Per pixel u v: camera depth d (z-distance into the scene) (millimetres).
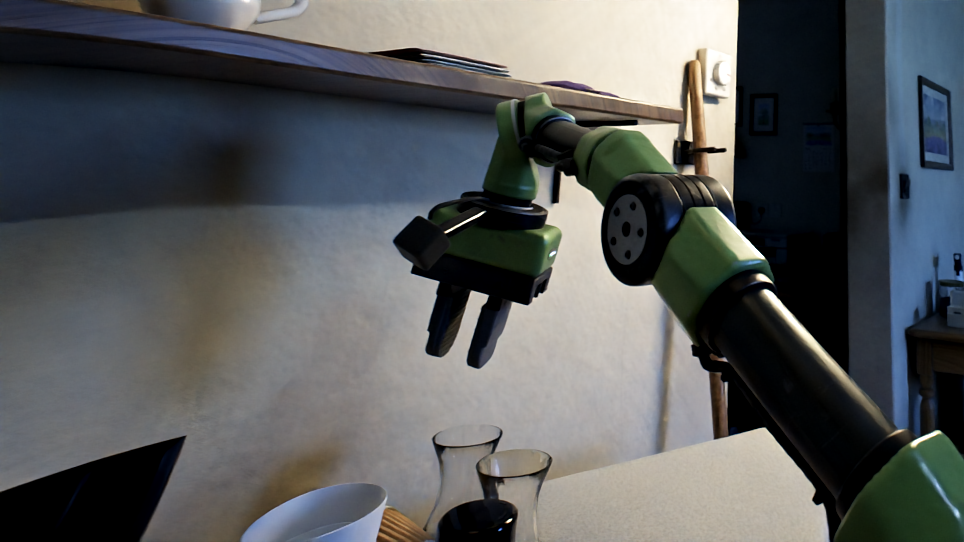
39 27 402
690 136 1216
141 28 432
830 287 2519
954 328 2193
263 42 489
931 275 2520
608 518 661
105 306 530
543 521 652
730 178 1326
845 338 2185
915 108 2516
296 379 628
